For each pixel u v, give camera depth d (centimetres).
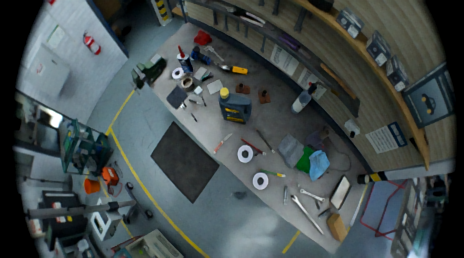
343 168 92.5
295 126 100.4
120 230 154.0
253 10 72.5
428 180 149.3
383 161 66.1
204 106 103.8
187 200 171.9
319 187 89.9
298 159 93.2
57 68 81.9
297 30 64.0
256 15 74.2
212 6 74.6
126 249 80.4
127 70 222.9
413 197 74.3
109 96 210.3
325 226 82.4
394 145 50.8
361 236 147.8
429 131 22.7
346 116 78.6
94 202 160.9
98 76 182.1
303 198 88.5
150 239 120.7
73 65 116.3
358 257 137.0
